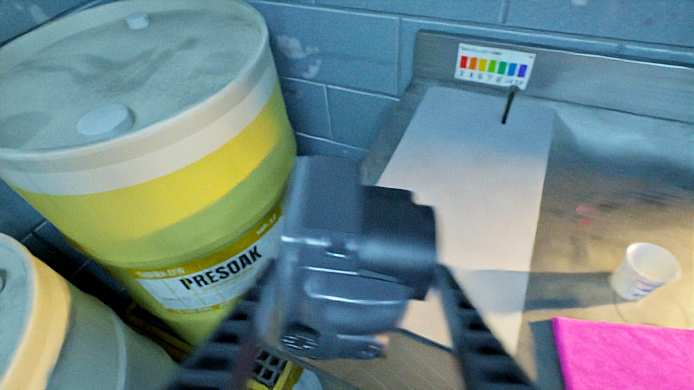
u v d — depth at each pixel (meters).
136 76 0.723
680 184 0.576
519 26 0.694
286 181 0.874
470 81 0.787
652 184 0.580
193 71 0.719
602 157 0.626
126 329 0.810
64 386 0.554
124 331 0.759
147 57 0.772
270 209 0.842
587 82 0.689
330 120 1.095
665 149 0.627
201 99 0.594
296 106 1.109
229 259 0.837
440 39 0.750
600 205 0.562
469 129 0.695
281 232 0.154
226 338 0.147
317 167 0.184
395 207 0.176
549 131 0.674
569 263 0.503
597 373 0.405
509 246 0.524
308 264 0.157
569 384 0.400
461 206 0.577
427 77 0.824
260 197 0.804
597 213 0.553
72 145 0.541
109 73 0.740
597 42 0.660
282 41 0.958
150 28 0.867
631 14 0.609
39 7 0.882
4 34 0.836
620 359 0.412
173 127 0.574
